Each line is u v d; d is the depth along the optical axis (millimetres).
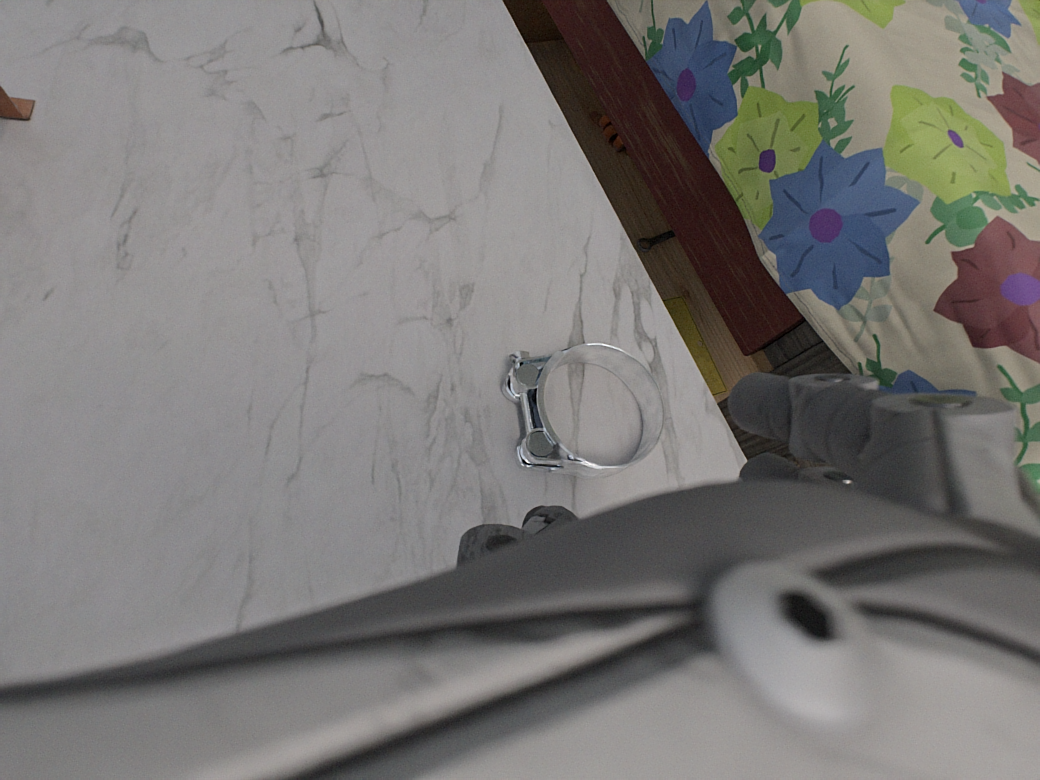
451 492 252
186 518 221
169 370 240
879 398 83
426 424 261
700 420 301
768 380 118
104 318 241
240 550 222
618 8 412
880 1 308
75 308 240
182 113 289
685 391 306
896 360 310
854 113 286
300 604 220
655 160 483
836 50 287
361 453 248
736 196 368
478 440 265
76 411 225
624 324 312
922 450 55
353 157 307
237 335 254
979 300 260
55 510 211
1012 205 263
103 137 273
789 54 307
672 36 376
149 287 251
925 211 269
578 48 533
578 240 326
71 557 207
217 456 232
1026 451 252
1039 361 247
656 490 279
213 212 273
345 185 299
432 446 258
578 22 522
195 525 221
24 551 204
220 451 234
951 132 271
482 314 291
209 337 250
